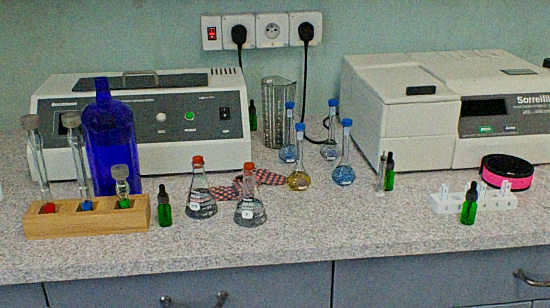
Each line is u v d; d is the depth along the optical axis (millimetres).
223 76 1227
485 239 906
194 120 1113
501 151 1106
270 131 1229
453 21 1388
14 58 1321
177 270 873
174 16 1314
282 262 886
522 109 1117
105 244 899
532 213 964
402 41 1398
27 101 1372
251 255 874
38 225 904
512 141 1100
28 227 904
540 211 969
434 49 1416
